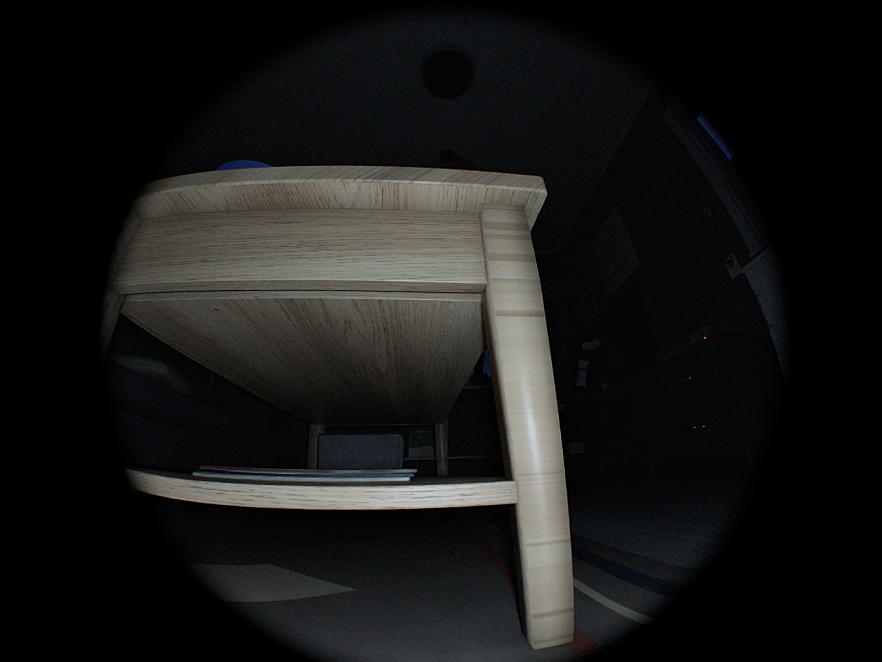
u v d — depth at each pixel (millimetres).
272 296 333
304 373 581
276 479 345
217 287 306
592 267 2649
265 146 2100
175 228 319
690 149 1480
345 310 365
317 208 346
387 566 428
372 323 399
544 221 2980
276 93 1745
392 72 1714
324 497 227
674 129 1571
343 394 739
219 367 537
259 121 1910
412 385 685
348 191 327
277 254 314
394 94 1848
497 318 289
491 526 739
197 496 214
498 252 321
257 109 1824
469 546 543
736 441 914
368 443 771
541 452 246
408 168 329
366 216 346
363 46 1546
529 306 298
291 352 481
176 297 321
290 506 221
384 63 1658
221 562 379
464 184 327
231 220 329
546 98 1885
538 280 311
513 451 249
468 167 2021
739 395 929
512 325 288
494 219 341
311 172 315
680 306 1688
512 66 1695
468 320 401
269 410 1806
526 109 1963
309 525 776
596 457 1813
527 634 205
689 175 1540
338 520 882
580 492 1502
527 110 1969
